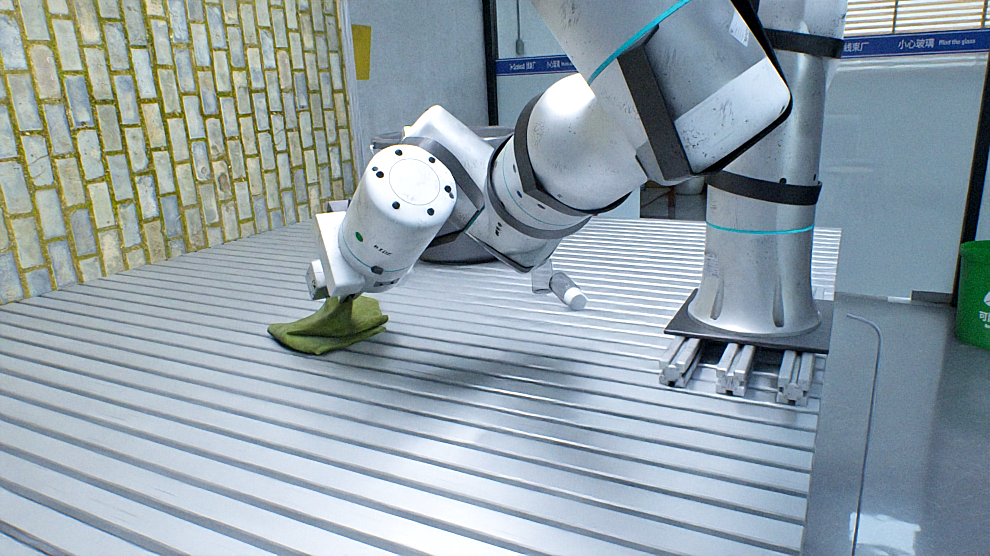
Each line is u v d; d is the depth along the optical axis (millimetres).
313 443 659
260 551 506
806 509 527
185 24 1434
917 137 3120
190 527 538
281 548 513
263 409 735
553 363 820
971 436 2093
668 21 383
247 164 1617
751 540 497
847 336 2921
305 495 575
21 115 1166
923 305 3252
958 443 2058
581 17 401
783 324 780
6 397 795
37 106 1188
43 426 719
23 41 1158
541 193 534
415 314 1026
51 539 531
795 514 520
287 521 541
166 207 1435
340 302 955
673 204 5989
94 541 526
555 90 512
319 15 1784
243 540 533
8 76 1143
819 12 680
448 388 766
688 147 399
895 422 2198
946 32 2960
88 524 568
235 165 1586
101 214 1310
